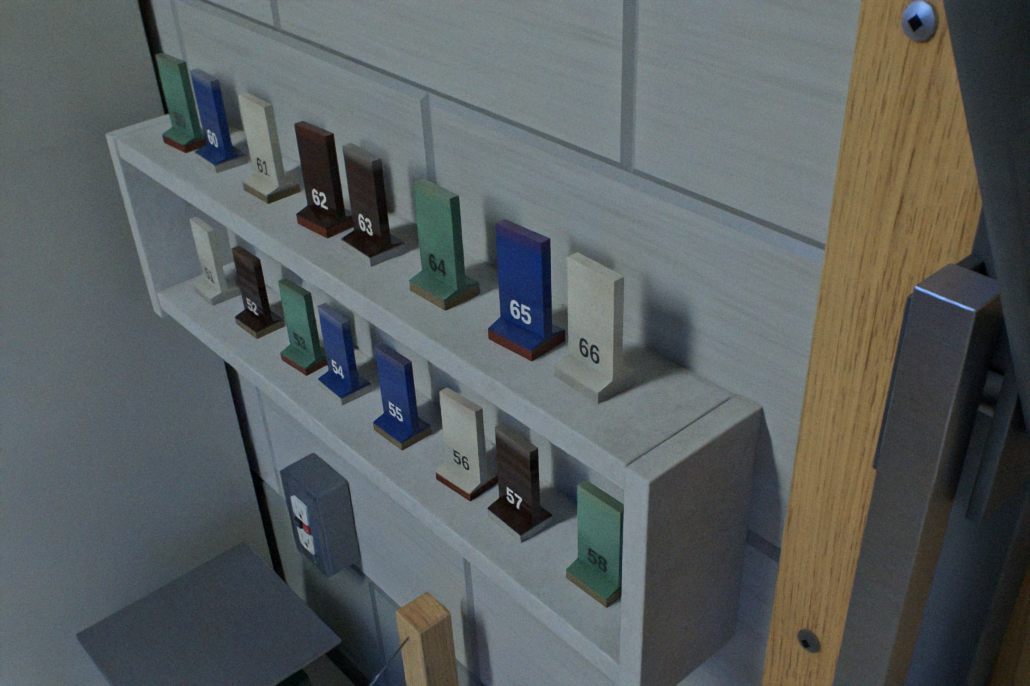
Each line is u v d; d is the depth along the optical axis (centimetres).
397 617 100.7
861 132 46.6
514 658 102.7
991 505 41.2
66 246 108.3
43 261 107.4
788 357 58.9
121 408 120.6
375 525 116.1
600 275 59.6
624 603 63.9
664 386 64.0
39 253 106.8
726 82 54.3
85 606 128.7
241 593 122.2
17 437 113.5
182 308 106.8
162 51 107.3
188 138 96.3
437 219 70.3
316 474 117.7
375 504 113.6
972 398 38.4
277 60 89.7
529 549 76.9
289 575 148.4
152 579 133.9
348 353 90.0
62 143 103.7
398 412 86.9
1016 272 29.5
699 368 64.9
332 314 89.5
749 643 72.6
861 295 50.3
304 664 113.7
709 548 65.1
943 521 42.1
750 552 68.5
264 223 84.1
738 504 65.2
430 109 75.4
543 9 62.4
